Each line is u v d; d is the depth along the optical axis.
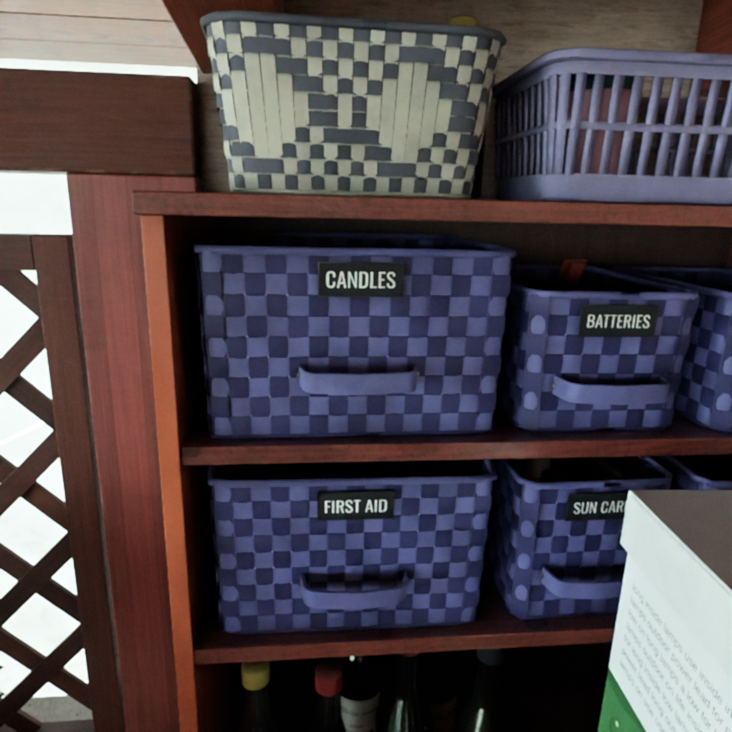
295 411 0.537
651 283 0.625
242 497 0.554
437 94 0.479
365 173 0.496
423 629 0.614
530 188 0.563
